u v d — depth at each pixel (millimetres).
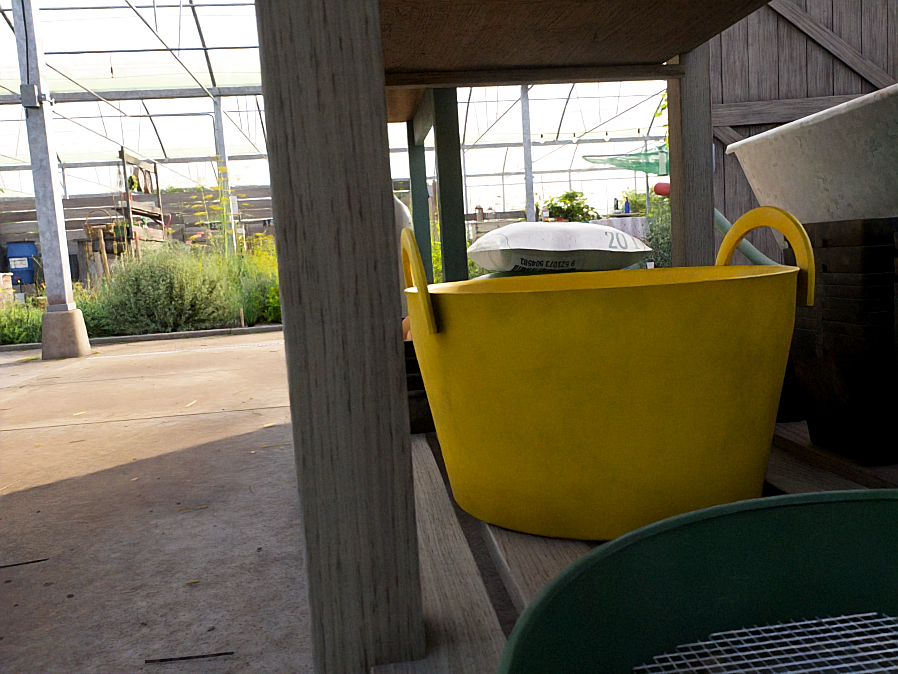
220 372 3108
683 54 1352
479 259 1865
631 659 366
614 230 1633
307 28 369
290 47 368
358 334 386
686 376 519
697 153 1373
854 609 405
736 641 399
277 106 370
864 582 403
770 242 3561
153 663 820
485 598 476
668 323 507
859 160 1387
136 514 1334
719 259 747
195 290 5029
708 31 1132
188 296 5058
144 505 1383
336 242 381
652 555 370
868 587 403
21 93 3885
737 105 3478
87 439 1980
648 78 1331
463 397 576
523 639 272
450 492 1344
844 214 1481
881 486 659
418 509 652
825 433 749
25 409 2499
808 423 776
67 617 944
